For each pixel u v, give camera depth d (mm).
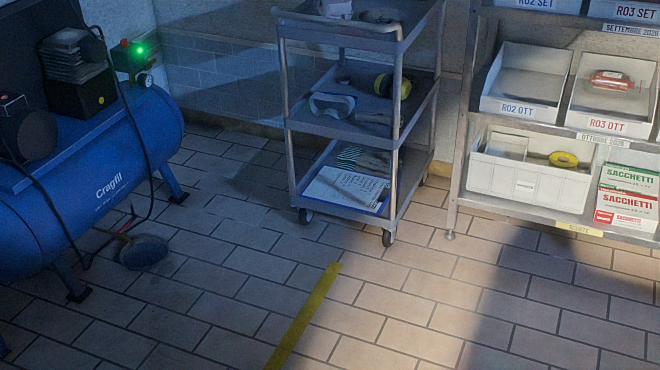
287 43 2660
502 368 1893
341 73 2453
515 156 2302
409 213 2506
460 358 1927
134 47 2363
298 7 2067
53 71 2122
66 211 2033
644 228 2070
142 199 2628
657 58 2101
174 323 2071
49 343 2017
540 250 2311
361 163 2499
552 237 2367
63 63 2080
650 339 1967
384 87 2238
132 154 2281
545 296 2125
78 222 2093
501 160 2152
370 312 2088
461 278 2205
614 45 2134
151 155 2375
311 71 2682
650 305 2081
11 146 1893
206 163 2835
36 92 2163
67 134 2112
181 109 3117
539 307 2086
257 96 2878
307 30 1909
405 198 2302
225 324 2062
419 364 1913
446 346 1965
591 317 2045
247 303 2135
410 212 2511
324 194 2363
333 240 2386
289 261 2298
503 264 2256
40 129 1944
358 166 2507
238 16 2685
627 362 1899
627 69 2128
